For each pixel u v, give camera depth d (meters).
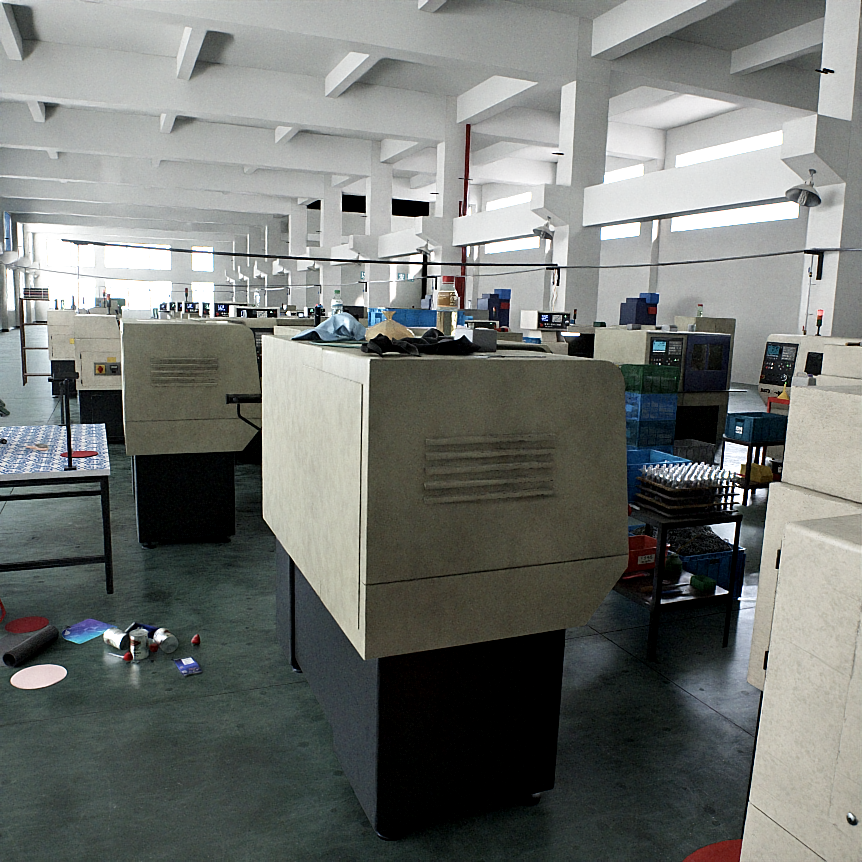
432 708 2.209
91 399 8.238
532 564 2.224
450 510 2.089
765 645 1.949
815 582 0.569
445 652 2.194
